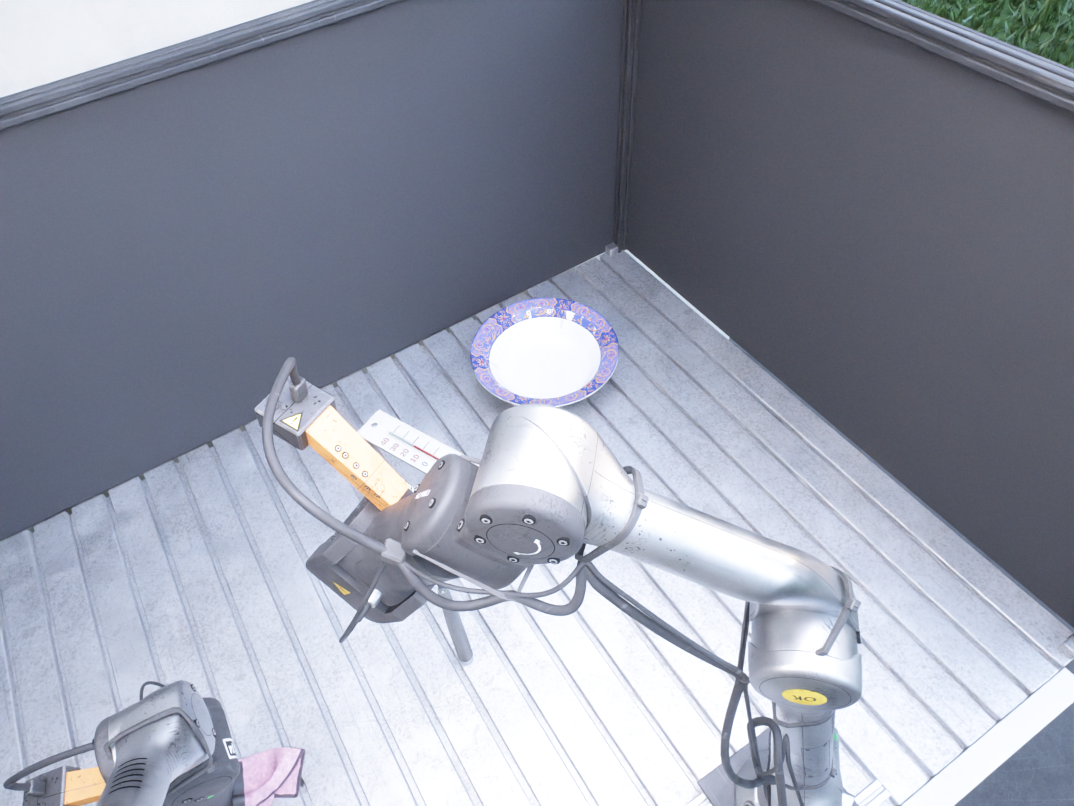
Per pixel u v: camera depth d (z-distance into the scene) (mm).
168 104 865
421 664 973
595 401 1229
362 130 1016
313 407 541
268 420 463
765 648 469
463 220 1216
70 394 1042
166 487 1183
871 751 871
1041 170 721
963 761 861
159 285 1006
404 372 1318
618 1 1102
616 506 398
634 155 1294
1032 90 677
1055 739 1703
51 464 1101
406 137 1059
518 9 1024
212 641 1015
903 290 926
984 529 993
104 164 871
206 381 1151
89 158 858
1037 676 910
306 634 1011
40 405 1029
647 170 1281
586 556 419
